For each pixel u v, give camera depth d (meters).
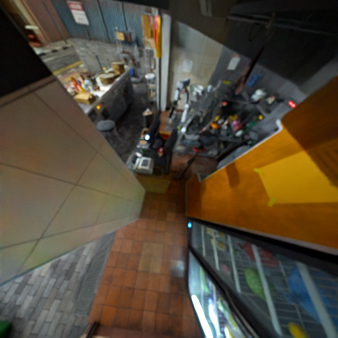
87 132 0.375
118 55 4.014
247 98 2.593
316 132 0.310
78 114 0.329
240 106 2.668
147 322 1.141
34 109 0.224
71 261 1.353
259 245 0.466
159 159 1.069
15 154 0.205
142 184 1.435
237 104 2.632
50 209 0.287
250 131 2.070
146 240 1.543
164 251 1.490
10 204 0.209
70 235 0.367
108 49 3.894
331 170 0.271
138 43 3.693
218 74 2.538
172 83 2.858
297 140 0.353
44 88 0.235
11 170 0.203
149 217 1.716
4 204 0.201
